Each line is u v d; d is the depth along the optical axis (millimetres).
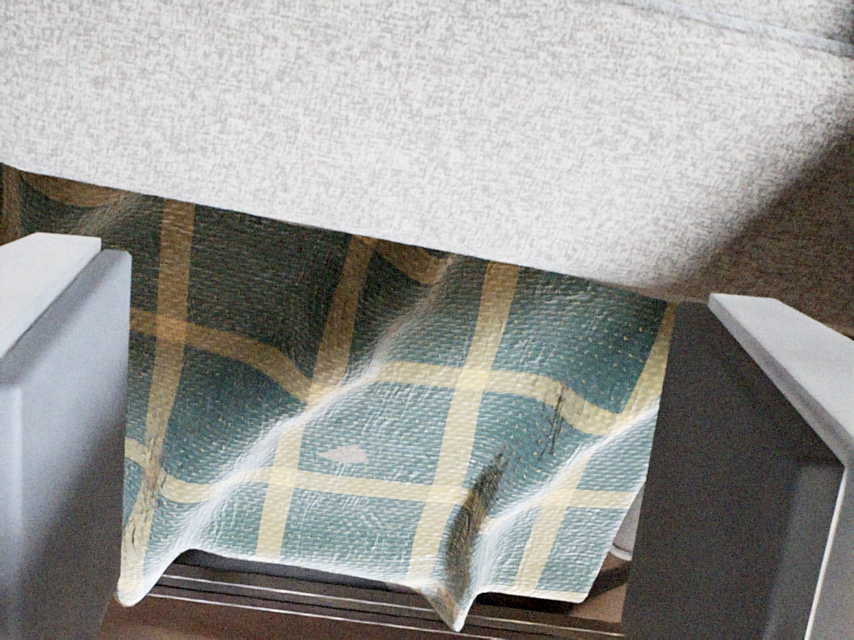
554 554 1185
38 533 74
